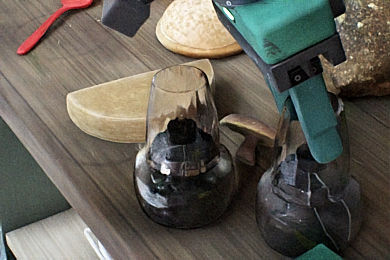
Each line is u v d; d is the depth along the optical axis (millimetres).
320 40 527
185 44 892
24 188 1189
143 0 552
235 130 750
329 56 536
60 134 797
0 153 1142
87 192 728
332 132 592
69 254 1169
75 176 746
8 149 1146
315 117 576
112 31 953
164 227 689
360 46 799
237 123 726
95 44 931
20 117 825
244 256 659
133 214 703
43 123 813
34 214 1219
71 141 788
